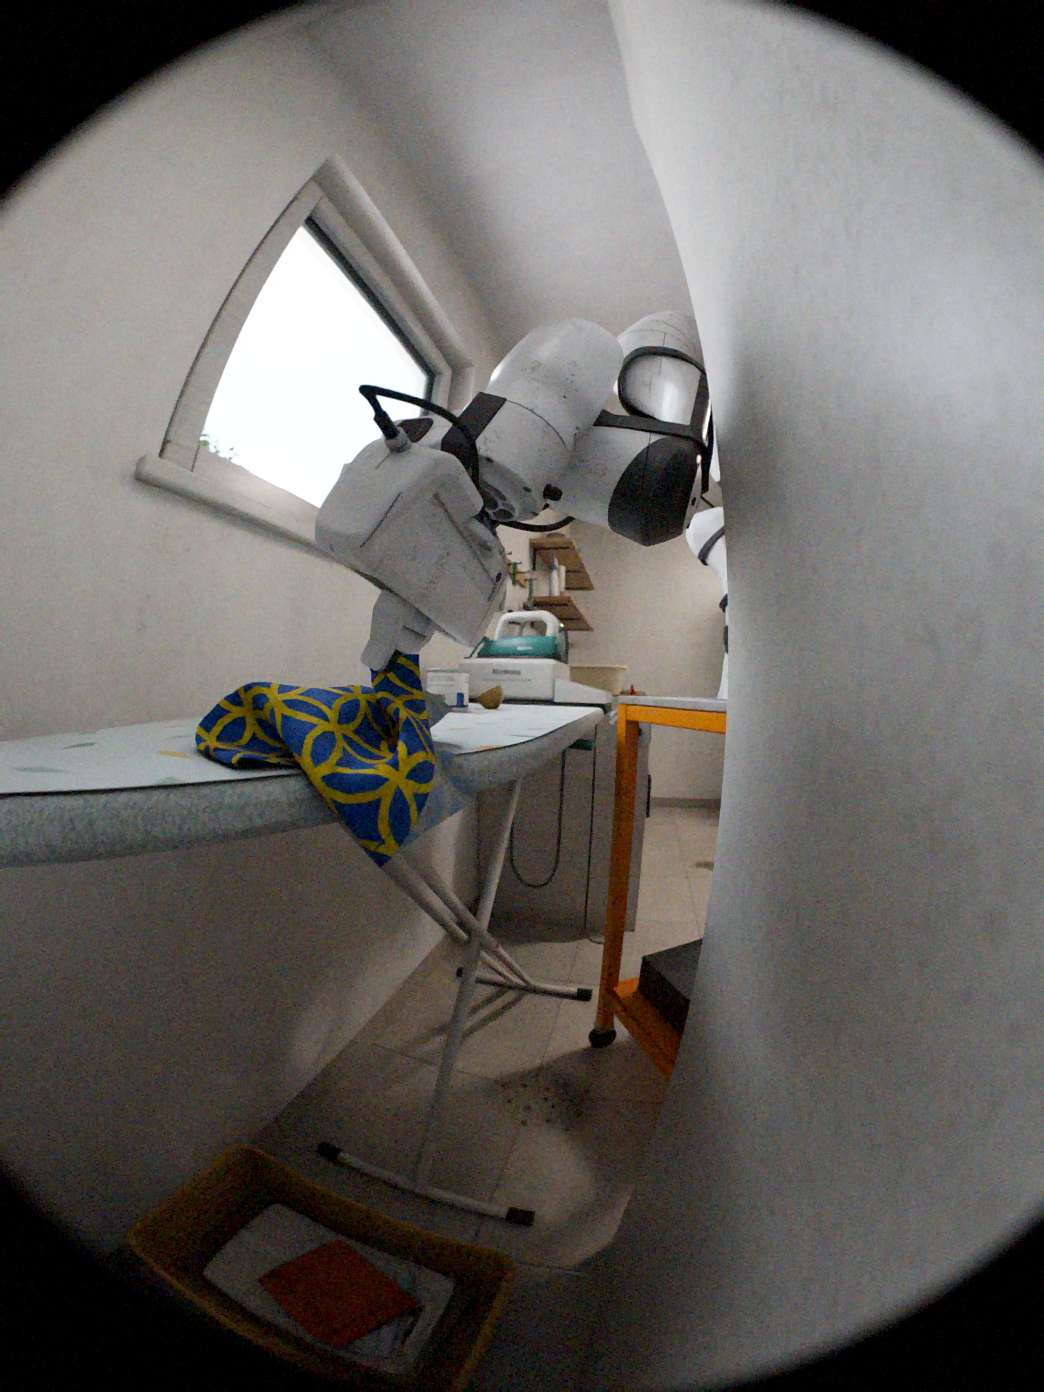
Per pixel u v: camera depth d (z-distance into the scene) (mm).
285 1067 527
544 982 1148
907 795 82
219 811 145
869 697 106
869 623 106
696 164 151
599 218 866
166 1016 339
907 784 82
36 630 248
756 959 177
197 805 139
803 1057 98
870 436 89
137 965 325
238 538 537
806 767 154
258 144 212
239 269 364
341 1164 422
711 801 3175
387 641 255
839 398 102
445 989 1081
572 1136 570
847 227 56
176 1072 311
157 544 400
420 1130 557
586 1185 439
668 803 3250
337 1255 171
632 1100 667
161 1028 323
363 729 236
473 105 400
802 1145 70
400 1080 697
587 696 1074
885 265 51
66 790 97
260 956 550
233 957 493
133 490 346
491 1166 483
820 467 129
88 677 320
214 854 498
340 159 402
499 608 1670
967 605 61
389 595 250
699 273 258
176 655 450
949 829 63
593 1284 205
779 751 189
